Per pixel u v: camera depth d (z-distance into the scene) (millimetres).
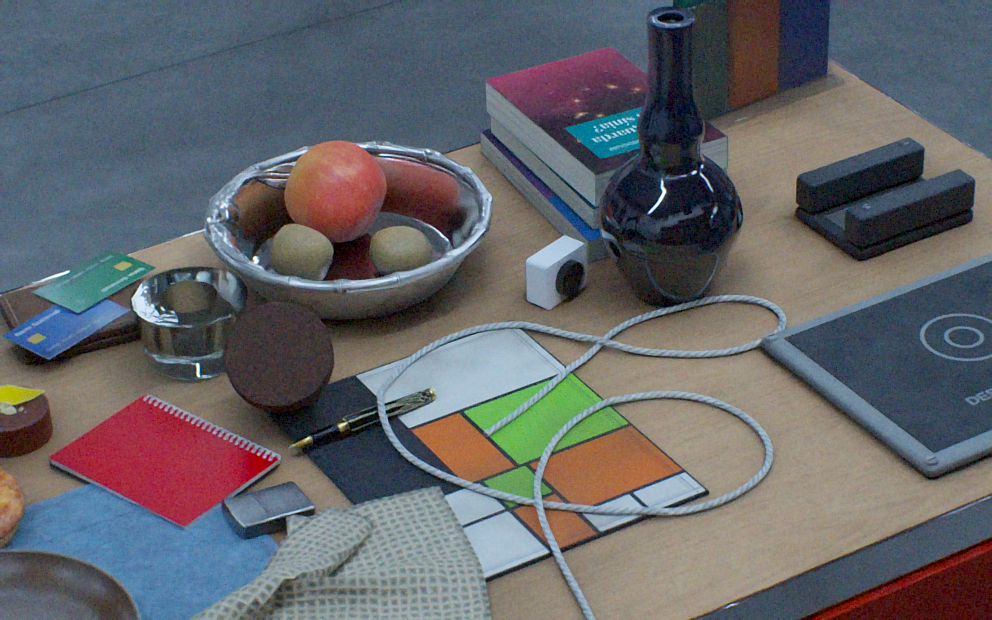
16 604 1751
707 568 1771
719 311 2043
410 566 1756
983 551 1845
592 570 1774
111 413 1954
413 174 2159
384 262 2063
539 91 2204
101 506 1852
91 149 4176
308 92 4314
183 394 1972
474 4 4572
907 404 1904
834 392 1924
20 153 4173
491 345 2008
